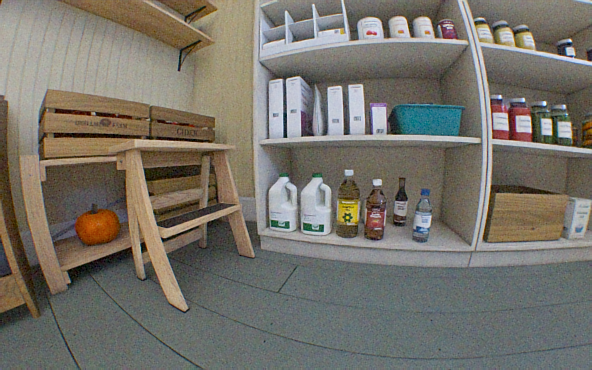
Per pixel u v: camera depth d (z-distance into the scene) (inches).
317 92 31.35
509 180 27.92
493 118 19.04
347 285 23.30
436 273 22.86
